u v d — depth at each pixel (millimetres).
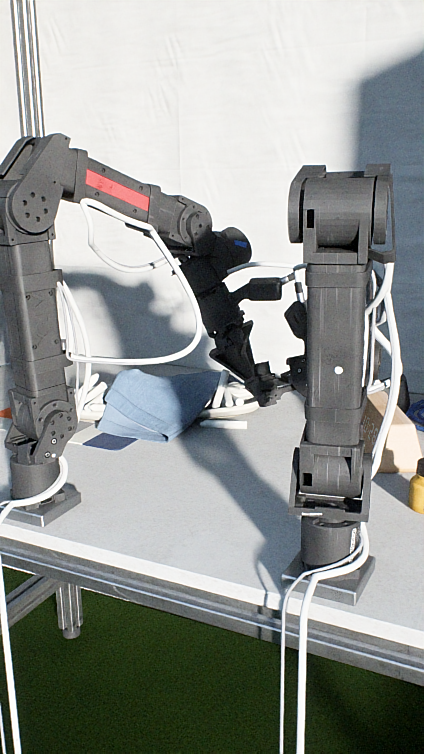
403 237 1339
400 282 1362
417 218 1318
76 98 1583
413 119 1280
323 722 1622
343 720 1628
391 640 686
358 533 725
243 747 1554
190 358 1614
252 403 1253
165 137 1509
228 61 1407
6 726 1623
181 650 1876
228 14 1384
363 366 696
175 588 802
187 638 1925
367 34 1282
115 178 882
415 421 1240
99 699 1703
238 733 1593
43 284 838
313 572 714
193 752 1542
